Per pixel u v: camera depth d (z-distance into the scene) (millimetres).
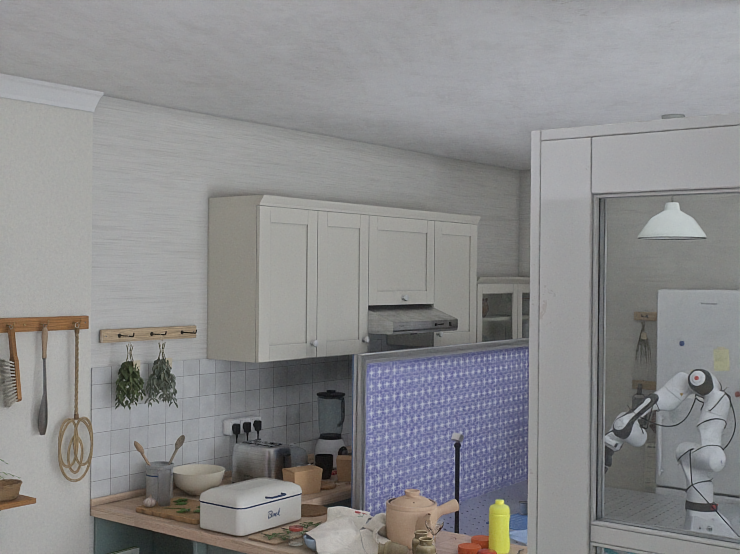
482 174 6642
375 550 3530
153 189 4438
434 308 5592
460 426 4997
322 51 3340
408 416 4621
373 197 5705
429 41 3183
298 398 5203
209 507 3789
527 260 6999
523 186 7020
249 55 3412
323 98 4231
